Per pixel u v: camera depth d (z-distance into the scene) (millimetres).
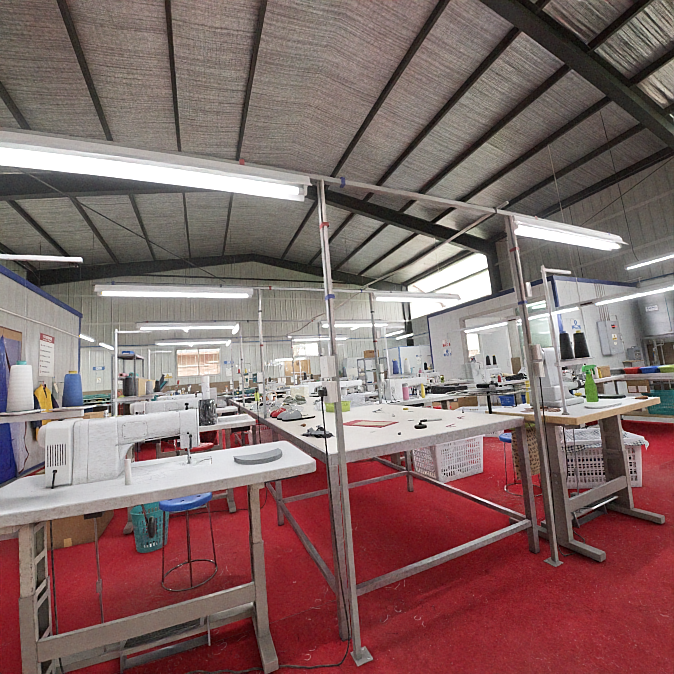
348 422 2175
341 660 1160
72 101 4879
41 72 4306
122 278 11096
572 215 8516
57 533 2172
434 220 9889
